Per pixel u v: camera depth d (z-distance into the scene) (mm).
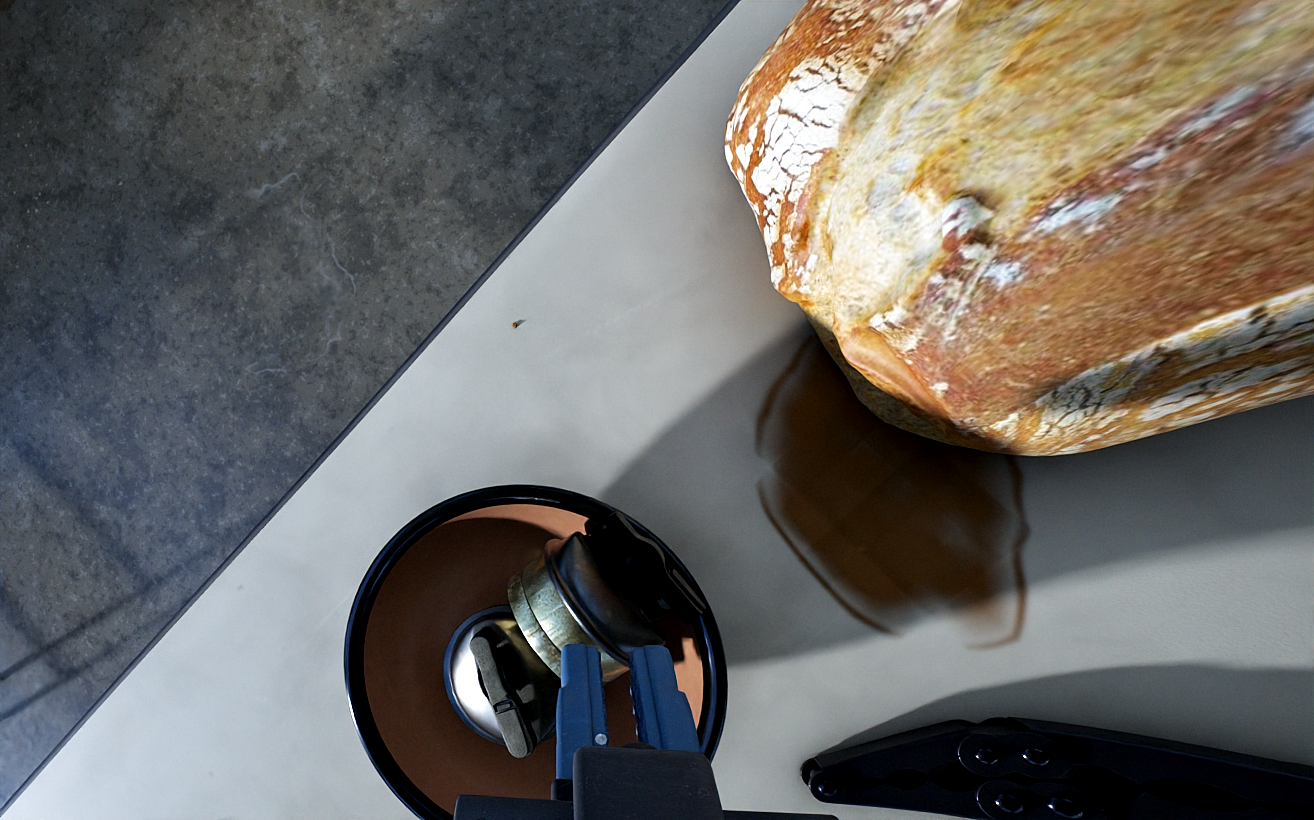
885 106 213
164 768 377
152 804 379
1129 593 263
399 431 336
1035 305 198
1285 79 178
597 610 230
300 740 355
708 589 301
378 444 339
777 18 287
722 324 296
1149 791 262
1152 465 261
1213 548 259
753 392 294
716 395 298
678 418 302
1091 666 266
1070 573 266
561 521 270
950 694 277
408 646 299
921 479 277
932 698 279
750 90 253
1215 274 190
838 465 285
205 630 368
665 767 128
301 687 354
